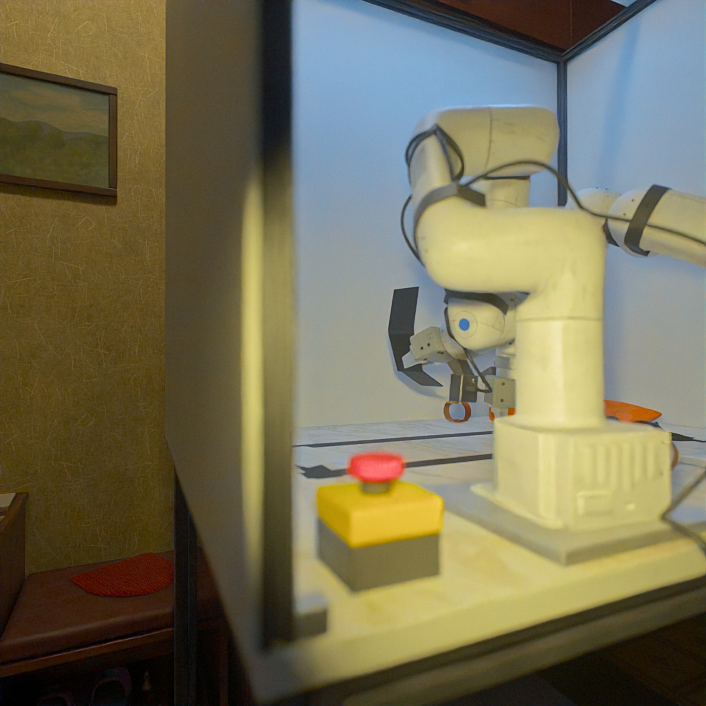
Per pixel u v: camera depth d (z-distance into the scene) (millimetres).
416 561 330
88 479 1337
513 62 1342
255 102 252
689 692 1482
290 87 260
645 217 645
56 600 1117
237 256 273
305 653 261
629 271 1220
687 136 1092
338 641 268
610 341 1268
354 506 322
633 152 1210
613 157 1261
